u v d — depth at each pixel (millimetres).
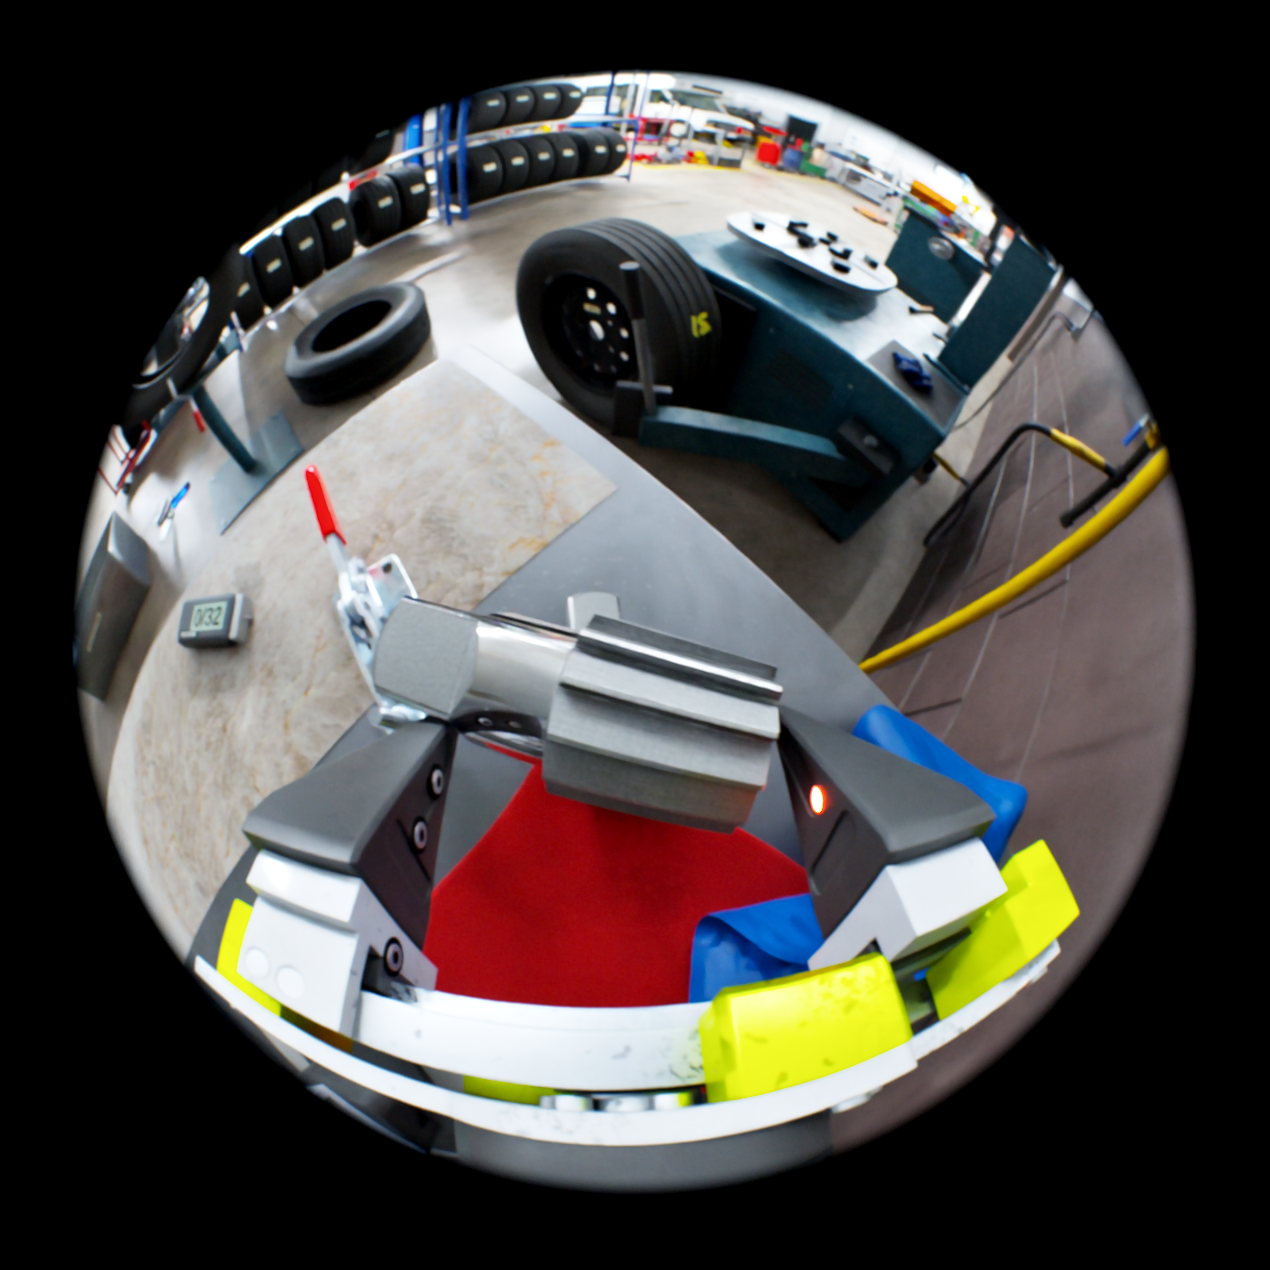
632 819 225
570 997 189
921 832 56
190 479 1208
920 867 54
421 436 287
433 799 84
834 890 69
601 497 283
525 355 1505
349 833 53
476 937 195
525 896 206
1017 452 1018
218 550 242
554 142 1641
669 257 799
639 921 208
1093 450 477
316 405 1364
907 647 417
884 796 67
